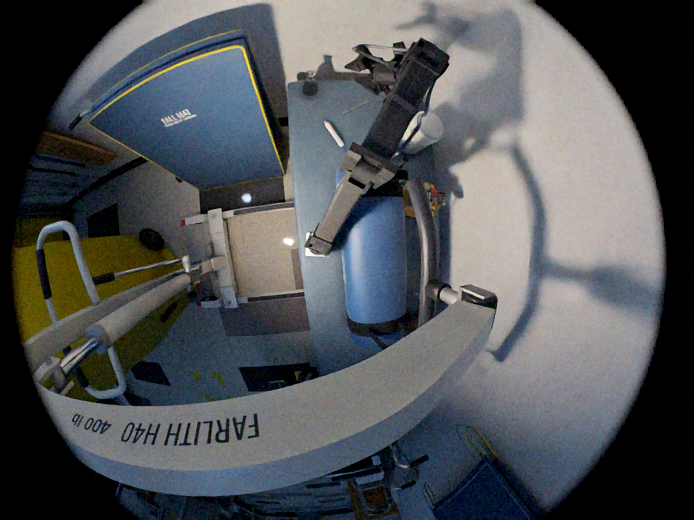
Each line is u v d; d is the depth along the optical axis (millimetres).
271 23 295
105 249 553
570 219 236
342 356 770
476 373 575
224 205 1079
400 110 229
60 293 228
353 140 613
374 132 248
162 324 896
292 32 353
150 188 950
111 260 567
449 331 144
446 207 719
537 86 188
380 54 485
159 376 1214
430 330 152
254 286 1204
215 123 489
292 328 1297
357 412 83
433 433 825
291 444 65
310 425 76
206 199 1050
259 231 1145
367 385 102
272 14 257
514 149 346
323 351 752
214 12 177
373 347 597
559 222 268
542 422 241
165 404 1278
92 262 447
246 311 1227
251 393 1365
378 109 598
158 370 1202
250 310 1230
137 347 690
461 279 681
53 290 197
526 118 269
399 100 219
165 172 953
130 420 50
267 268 1196
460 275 686
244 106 453
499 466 292
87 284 210
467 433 509
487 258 536
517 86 243
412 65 190
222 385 1314
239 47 236
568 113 149
